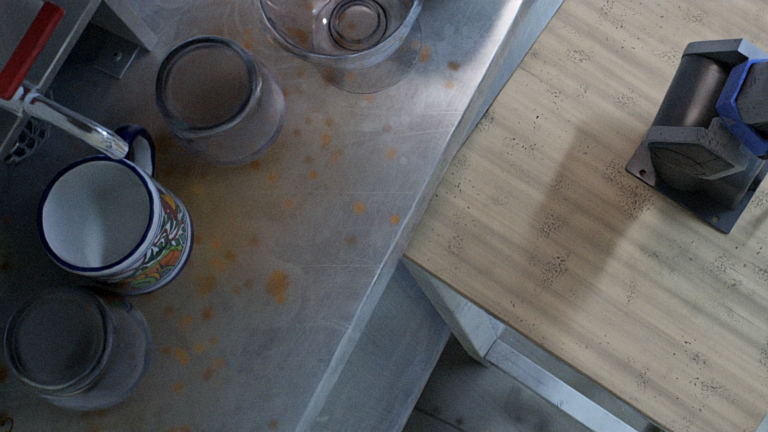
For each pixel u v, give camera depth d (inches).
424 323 57.51
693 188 41.28
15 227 38.72
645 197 41.79
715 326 40.67
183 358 37.62
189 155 39.28
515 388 70.43
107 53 40.08
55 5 32.15
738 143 35.28
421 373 62.85
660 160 37.87
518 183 41.93
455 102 39.73
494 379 70.56
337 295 38.14
